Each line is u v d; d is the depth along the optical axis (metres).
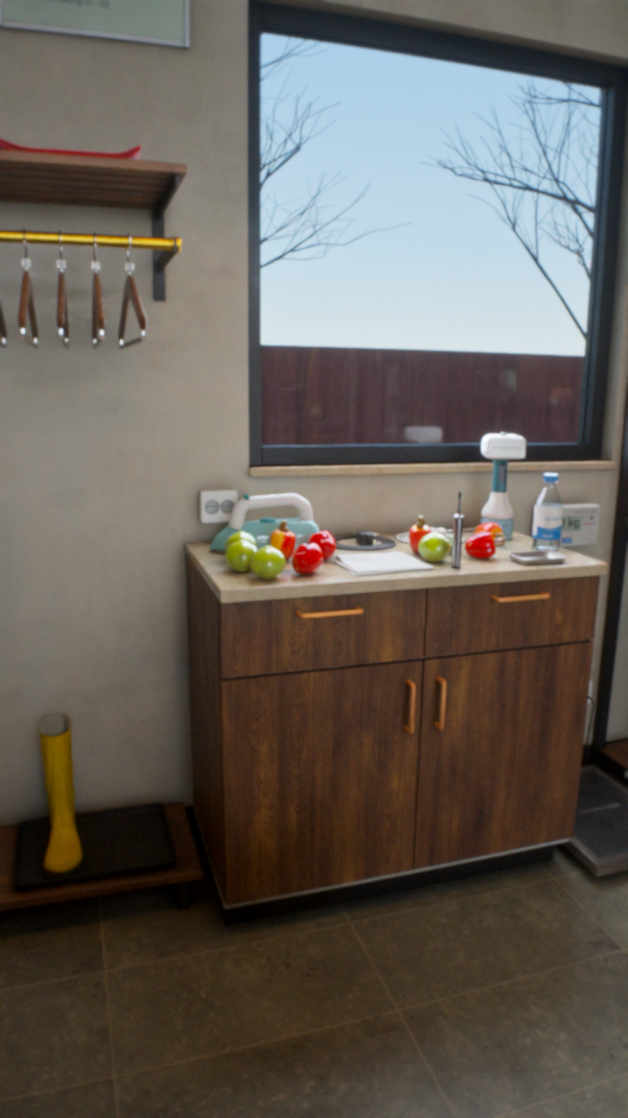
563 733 2.014
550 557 1.955
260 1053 1.527
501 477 2.149
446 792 1.939
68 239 1.567
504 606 1.869
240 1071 1.483
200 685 1.976
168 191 1.665
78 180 1.607
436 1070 1.490
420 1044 1.553
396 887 2.042
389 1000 1.672
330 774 1.822
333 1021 1.612
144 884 1.889
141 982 1.712
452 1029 1.592
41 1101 1.401
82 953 1.797
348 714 1.802
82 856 1.946
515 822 2.031
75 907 1.961
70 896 1.836
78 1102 1.403
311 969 1.763
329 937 1.871
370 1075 1.478
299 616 1.678
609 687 2.615
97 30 1.756
